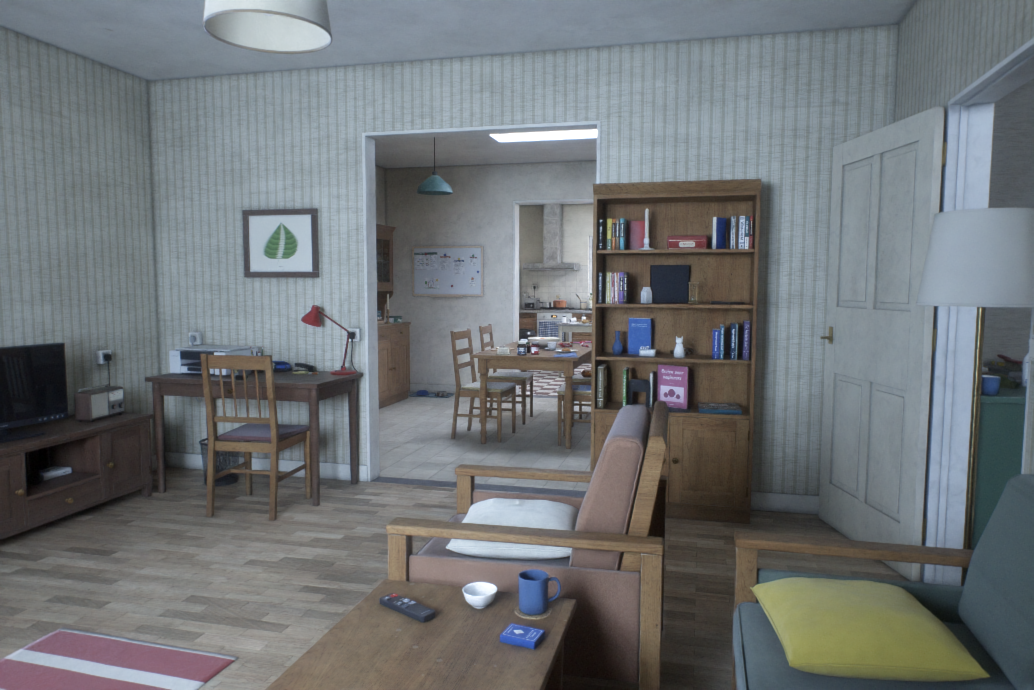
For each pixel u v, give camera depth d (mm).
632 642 2116
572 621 2148
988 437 3231
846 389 3862
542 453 5781
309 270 4899
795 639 1676
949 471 3205
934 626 1681
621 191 4055
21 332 4181
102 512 4253
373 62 4649
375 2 3661
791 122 4117
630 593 2105
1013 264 1978
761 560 3540
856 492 3773
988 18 2677
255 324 5048
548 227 12522
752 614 2005
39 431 3952
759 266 4223
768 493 4308
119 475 4336
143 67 4771
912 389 3259
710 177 4246
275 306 4999
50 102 4330
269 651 2647
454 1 3645
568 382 5881
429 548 2500
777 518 4181
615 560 2183
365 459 4934
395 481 4943
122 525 4025
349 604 3039
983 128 3062
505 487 4805
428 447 5982
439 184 6647
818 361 4190
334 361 4927
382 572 3378
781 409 4261
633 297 4388
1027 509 1756
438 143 7300
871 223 3601
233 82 4931
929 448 3237
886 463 3481
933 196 3121
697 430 4082
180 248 5140
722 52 4173
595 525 2181
